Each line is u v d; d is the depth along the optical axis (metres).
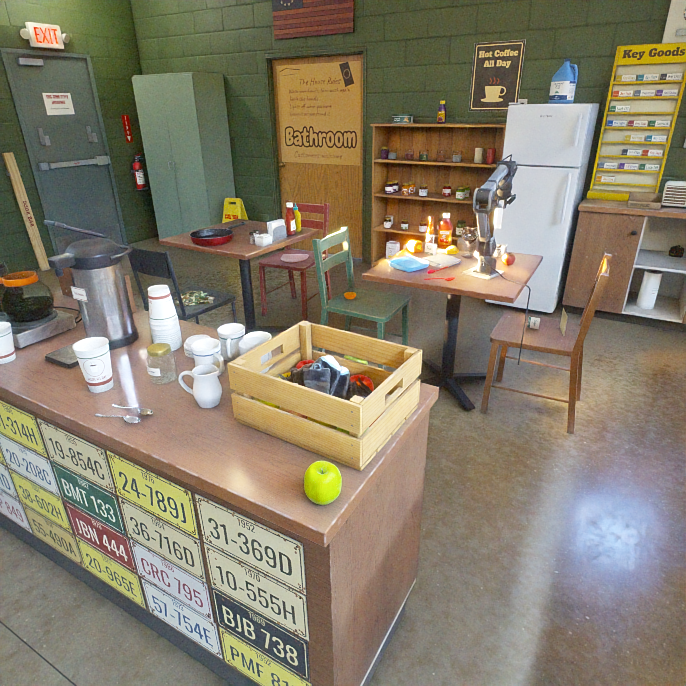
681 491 2.145
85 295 1.523
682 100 3.490
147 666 1.502
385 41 4.346
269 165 5.440
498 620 1.621
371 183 4.914
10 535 1.971
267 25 4.839
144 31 5.608
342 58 4.667
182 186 5.583
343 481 1.034
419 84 4.336
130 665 1.505
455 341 2.827
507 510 2.058
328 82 4.820
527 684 1.441
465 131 4.275
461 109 4.240
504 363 2.942
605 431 2.543
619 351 3.355
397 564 1.415
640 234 3.456
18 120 4.823
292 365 1.372
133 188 6.066
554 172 3.490
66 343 1.660
